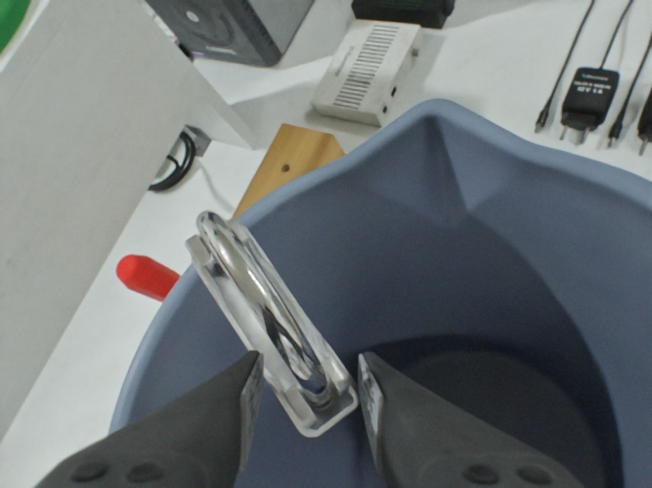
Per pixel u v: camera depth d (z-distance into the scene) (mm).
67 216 465
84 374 627
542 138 509
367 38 614
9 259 431
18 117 402
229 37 658
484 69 567
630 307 253
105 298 662
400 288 367
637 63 499
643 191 193
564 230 245
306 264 308
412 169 265
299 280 316
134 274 392
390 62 585
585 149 488
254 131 670
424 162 264
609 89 471
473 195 261
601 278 257
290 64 692
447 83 579
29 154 418
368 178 260
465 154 248
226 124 607
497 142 226
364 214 284
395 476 85
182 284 265
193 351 280
